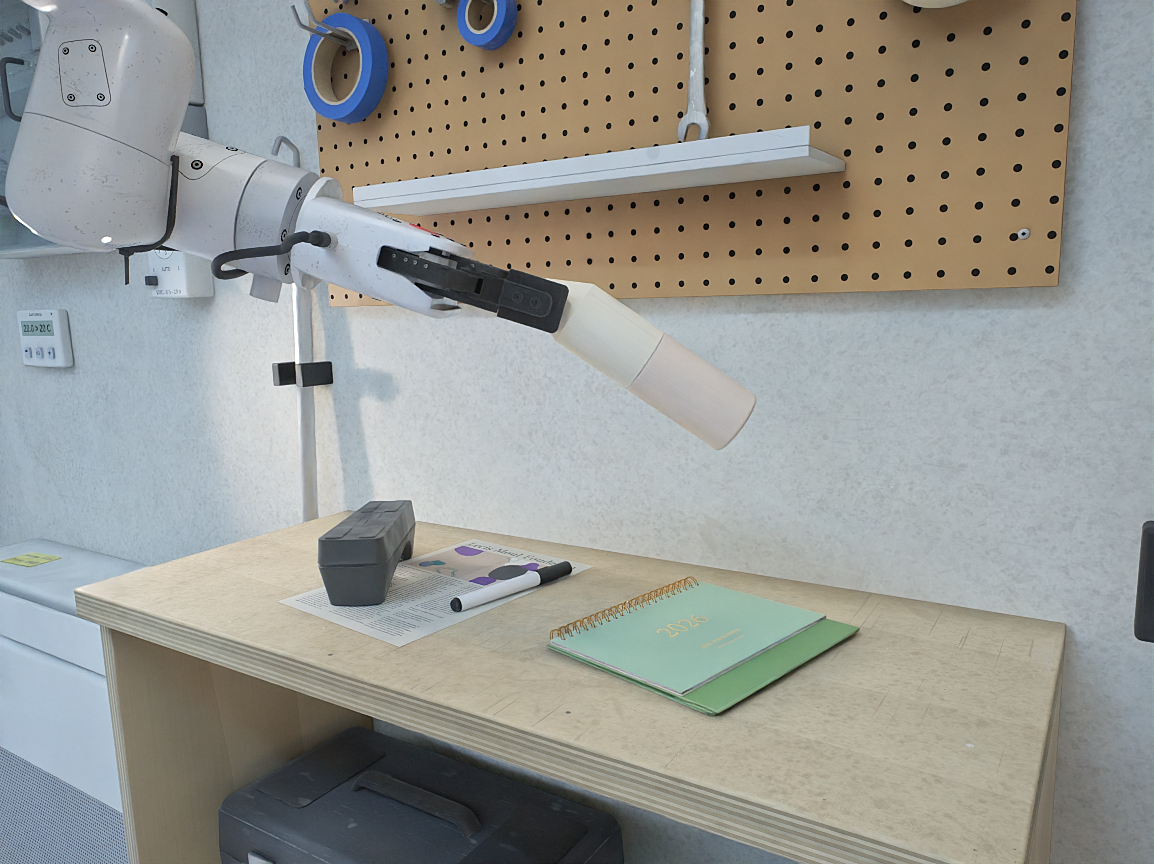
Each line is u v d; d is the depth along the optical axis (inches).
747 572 32.85
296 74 42.04
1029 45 24.45
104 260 53.86
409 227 20.55
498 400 38.25
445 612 29.43
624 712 21.98
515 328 37.12
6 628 51.88
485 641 26.85
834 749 19.92
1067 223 25.40
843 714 21.56
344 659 25.78
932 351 27.99
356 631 27.98
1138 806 26.75
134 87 17.98
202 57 45.70
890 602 29.23
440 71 36.03
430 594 31.30
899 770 18.97
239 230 20.79
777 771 19.07
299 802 35.34
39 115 17.65
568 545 37.12
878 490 29.64
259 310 46.35
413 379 40.89
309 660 25.80
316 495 44.43
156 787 35.84
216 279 47.97
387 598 31.00
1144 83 23.90
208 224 20.83
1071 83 24.06
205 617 29.65
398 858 31.71
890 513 29.54
